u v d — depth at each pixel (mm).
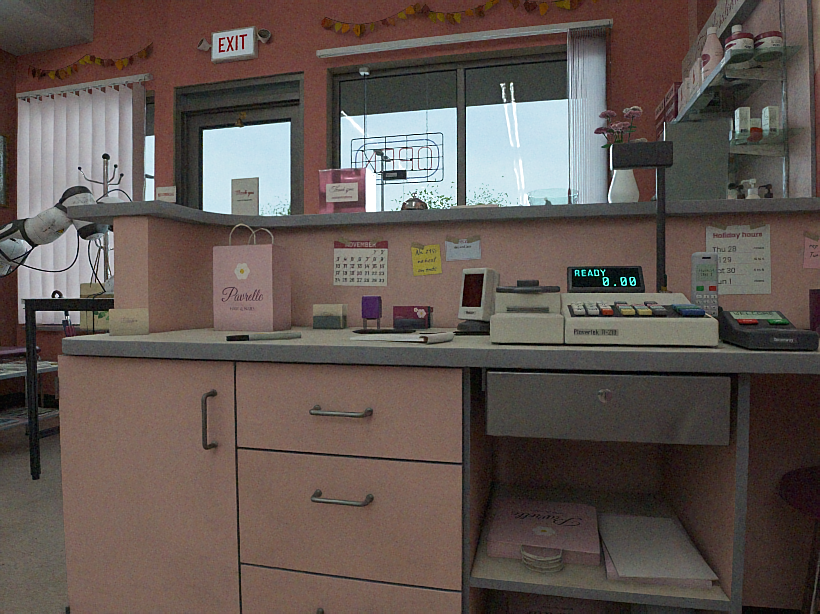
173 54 3558
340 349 881
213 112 3574
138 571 1011
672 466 1159
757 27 1898
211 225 1364
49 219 1911
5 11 3243
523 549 921
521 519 1035
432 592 877
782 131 1726
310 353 893
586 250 1265
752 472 1191
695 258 1054
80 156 3602
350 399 902
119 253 1189
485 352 827
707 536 909
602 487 1268
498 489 1286
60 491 2190
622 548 939
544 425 815
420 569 881
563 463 1288
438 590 875
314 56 3324
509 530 986
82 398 1031
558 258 1281
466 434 878
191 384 972
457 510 864
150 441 996
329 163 3369
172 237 1253
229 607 966
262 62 3407
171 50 3561
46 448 2813
